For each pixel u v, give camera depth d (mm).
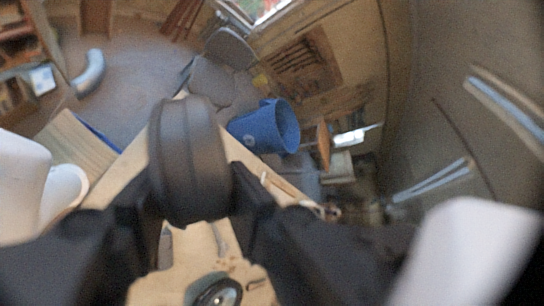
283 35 1900
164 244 203
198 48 1754
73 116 223
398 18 1025
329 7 1371
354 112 2611
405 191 1641
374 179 5043
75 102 567
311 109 2742
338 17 1422
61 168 156
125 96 894
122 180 230
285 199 673
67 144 191
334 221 1819
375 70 1747
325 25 1576
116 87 849
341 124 3068
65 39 528
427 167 1264
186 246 257
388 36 1271
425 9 644
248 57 1221
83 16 554
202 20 1660
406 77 1535
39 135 132
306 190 2855
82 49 650
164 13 1293
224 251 311
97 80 658
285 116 1594
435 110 1015
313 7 1449
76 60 605
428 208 1000
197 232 302
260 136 1214
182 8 1179
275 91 2851
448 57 575
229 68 2145
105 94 765
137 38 1093
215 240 324
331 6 1350
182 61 1478
